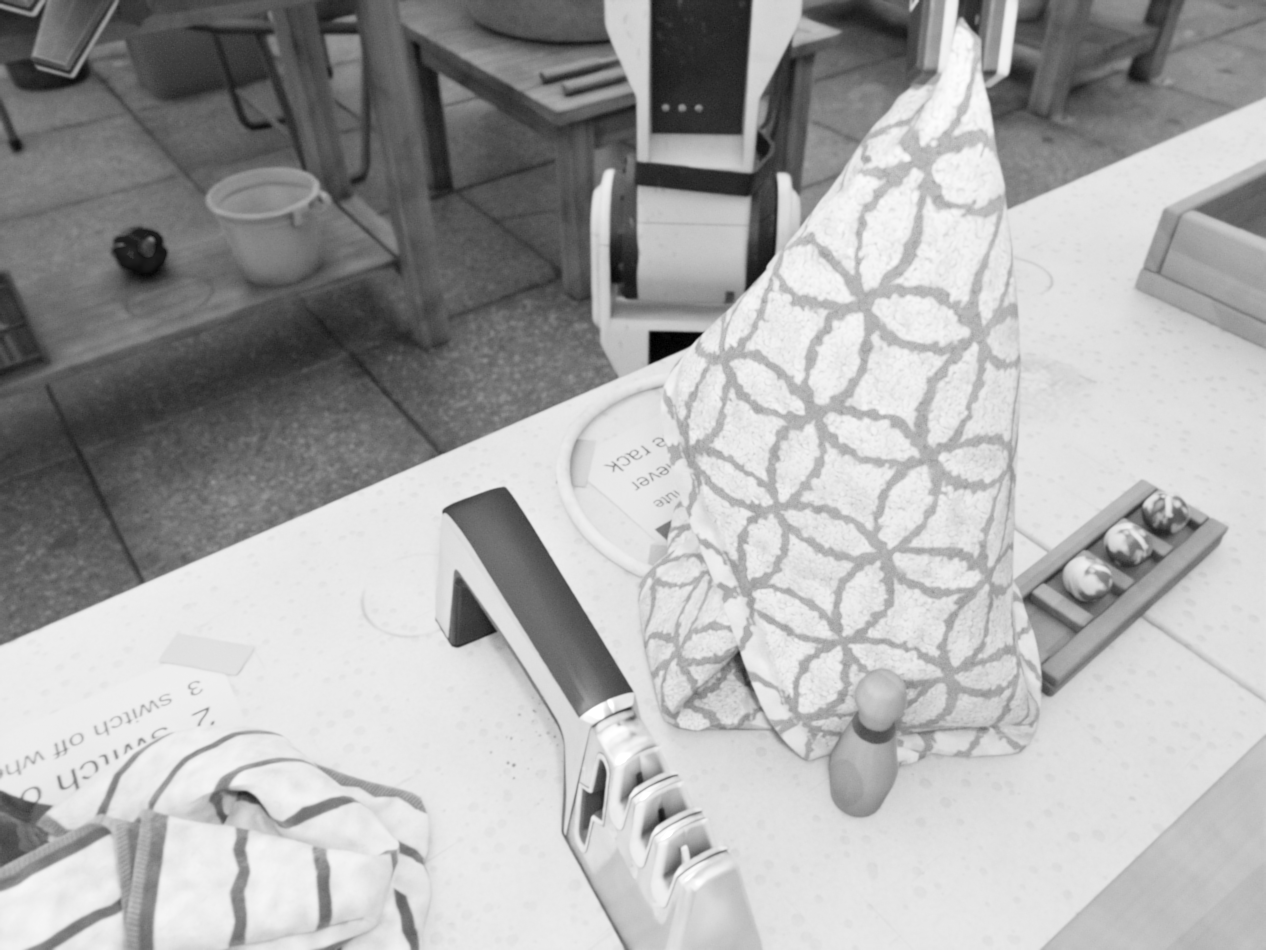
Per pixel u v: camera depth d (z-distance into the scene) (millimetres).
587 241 2012
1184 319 676
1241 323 654
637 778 347
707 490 382
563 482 545
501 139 2711
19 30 1308
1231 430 587
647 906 340
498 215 2382
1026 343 656
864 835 398
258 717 442
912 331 315
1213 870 368
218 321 1728
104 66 3154
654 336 1048
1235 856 372
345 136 2733
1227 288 653
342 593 497
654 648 446
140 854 336
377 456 1720
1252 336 652
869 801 392
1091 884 383
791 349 335
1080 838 397
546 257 2232
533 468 566
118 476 1686
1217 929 352
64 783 418
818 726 397
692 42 868
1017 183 2488
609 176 972
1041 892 380
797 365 336
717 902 321
